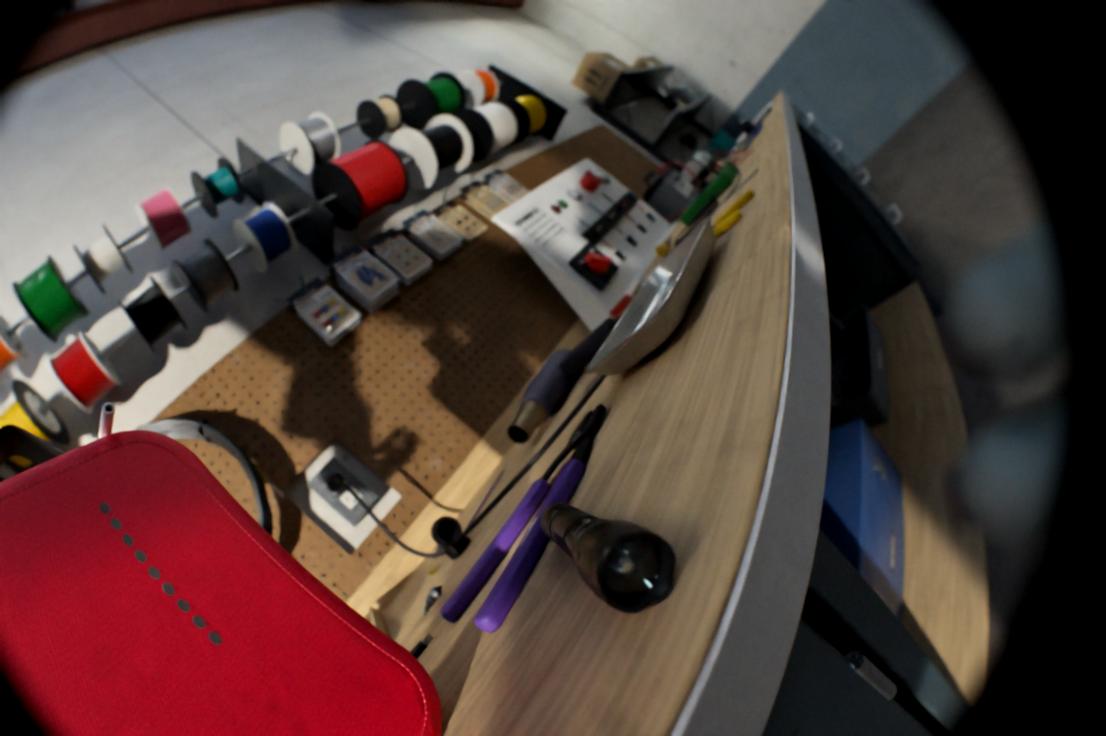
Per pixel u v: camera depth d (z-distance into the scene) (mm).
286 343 795
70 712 68
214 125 1015
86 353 493
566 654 151
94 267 579
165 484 170
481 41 1963
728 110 2404
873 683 120
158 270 765
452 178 1234
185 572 146
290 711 129
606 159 1620
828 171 884
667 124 1909
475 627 258
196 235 839
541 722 124
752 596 105
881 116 1702
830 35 1575
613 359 394
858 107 1775
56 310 516
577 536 169
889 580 448
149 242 782
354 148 1157
